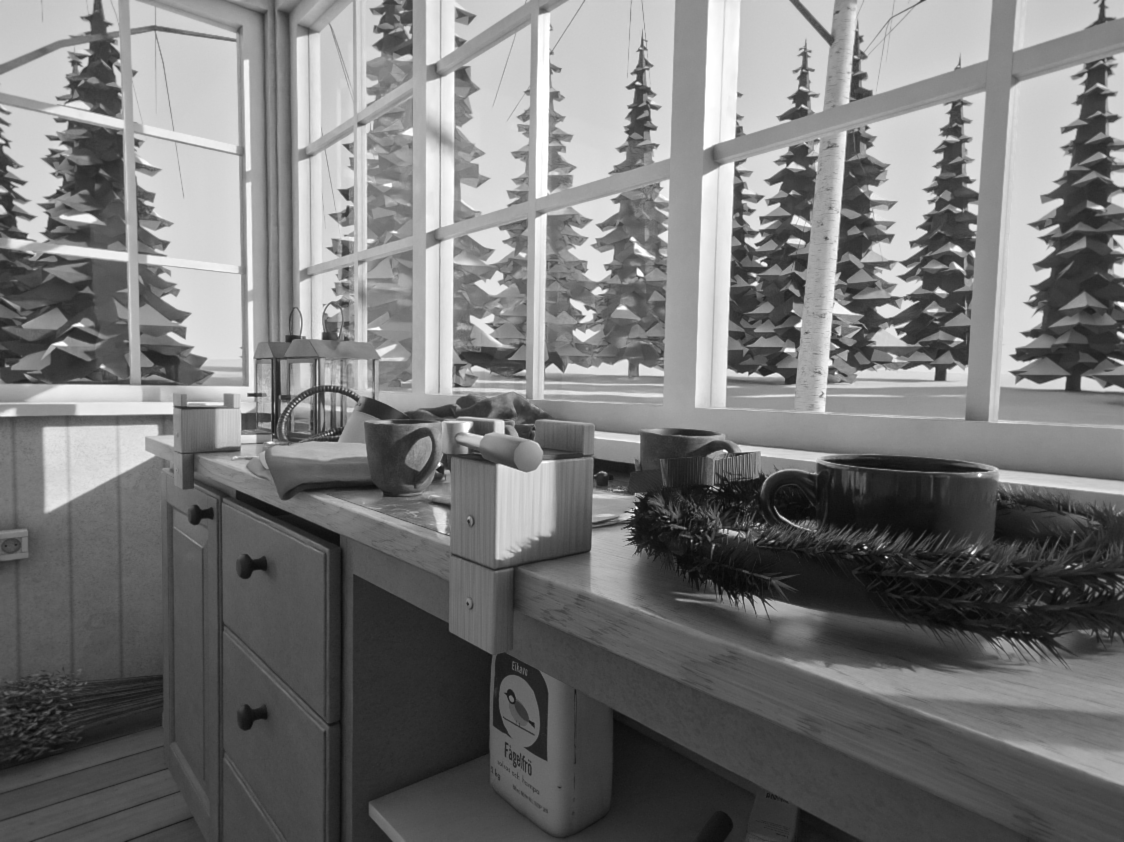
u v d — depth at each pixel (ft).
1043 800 0.836
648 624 1.308
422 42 5.046
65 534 6.119
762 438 2.984
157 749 5.793
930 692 1.003
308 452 2.953
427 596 2.206
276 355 4.813
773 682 1.108
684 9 3.243
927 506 1.371
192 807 4.353
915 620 1.134
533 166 4.234
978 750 0.887
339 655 2.712
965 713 0.941
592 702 2.543
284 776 3.063
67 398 6.162
